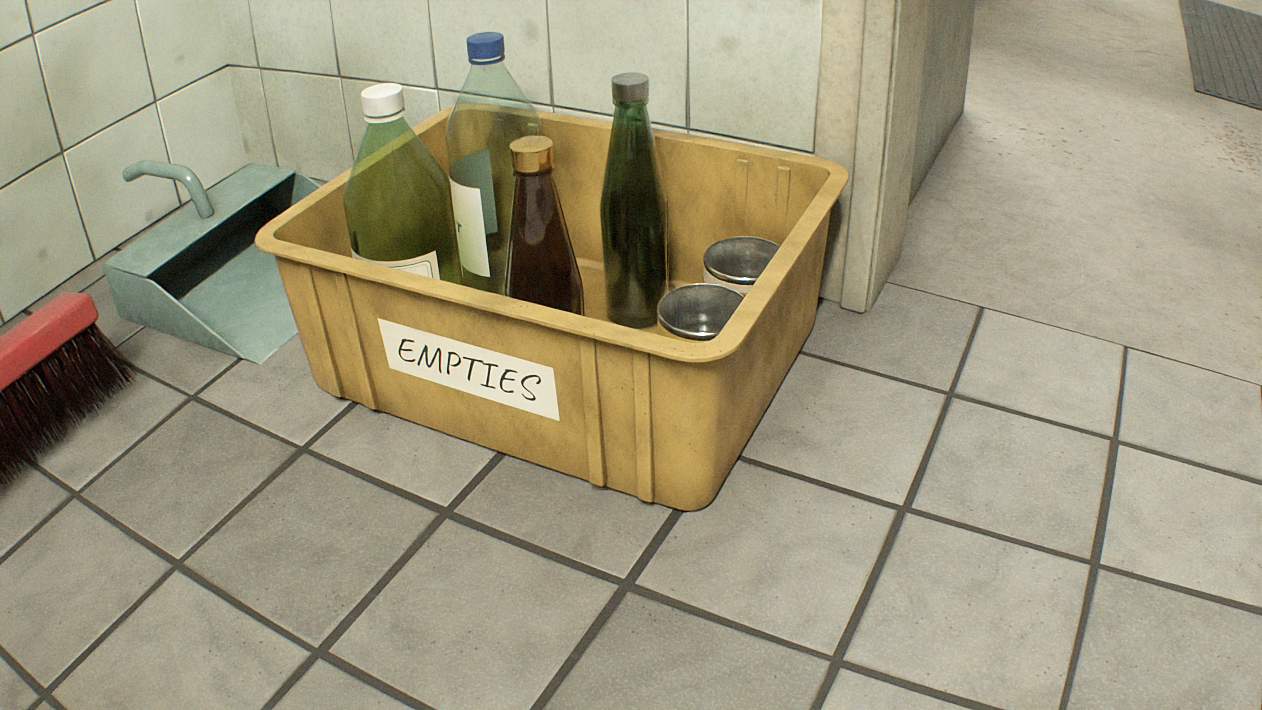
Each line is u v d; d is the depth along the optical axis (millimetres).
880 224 870
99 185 1040
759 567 670
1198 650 574
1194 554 649
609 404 678
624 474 716
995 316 917
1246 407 785
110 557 673
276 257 758
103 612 627
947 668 588
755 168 858
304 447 785
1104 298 940
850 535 691
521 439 746
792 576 662
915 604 634
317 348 804
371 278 696
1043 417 792
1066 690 565
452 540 698
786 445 775
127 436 793
